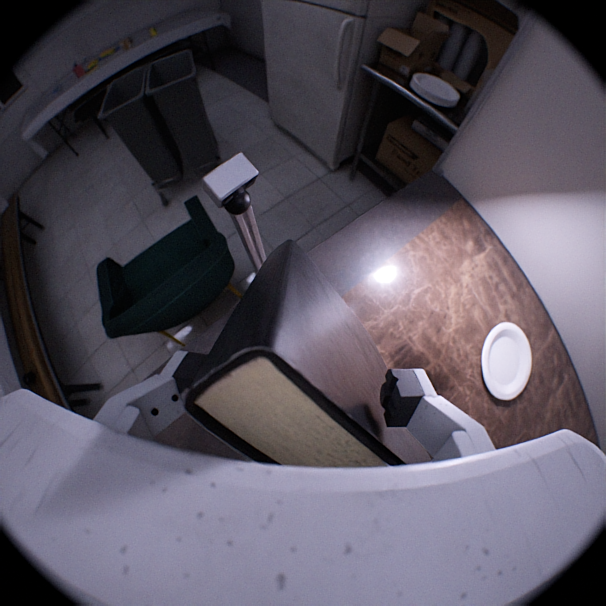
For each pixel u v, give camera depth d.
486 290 0.628
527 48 0.207
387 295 0.615
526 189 0.480
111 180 1.685
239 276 1.504
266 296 0.090
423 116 1.040
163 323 0.805
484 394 0.561
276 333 0.065
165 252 1.031
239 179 0.186
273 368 0.061
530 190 0.470
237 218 0.236
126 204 1.622
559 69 0.183
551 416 0.538
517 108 0.348
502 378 0.568
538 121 0.323
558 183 0.378
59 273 1.484
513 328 0.584
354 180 1.689
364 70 0.828
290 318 0.081
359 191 1.667
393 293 0.617
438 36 0.560
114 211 1.609
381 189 1.679
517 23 0.301
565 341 0.588
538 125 0.331
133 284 0.994
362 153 1.392
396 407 0.079
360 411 0.075
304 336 0.080
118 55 1.218
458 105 0.775
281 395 0.064
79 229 1.574
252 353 0.055
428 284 0.625
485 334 0.598
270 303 0.082
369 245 0.646
